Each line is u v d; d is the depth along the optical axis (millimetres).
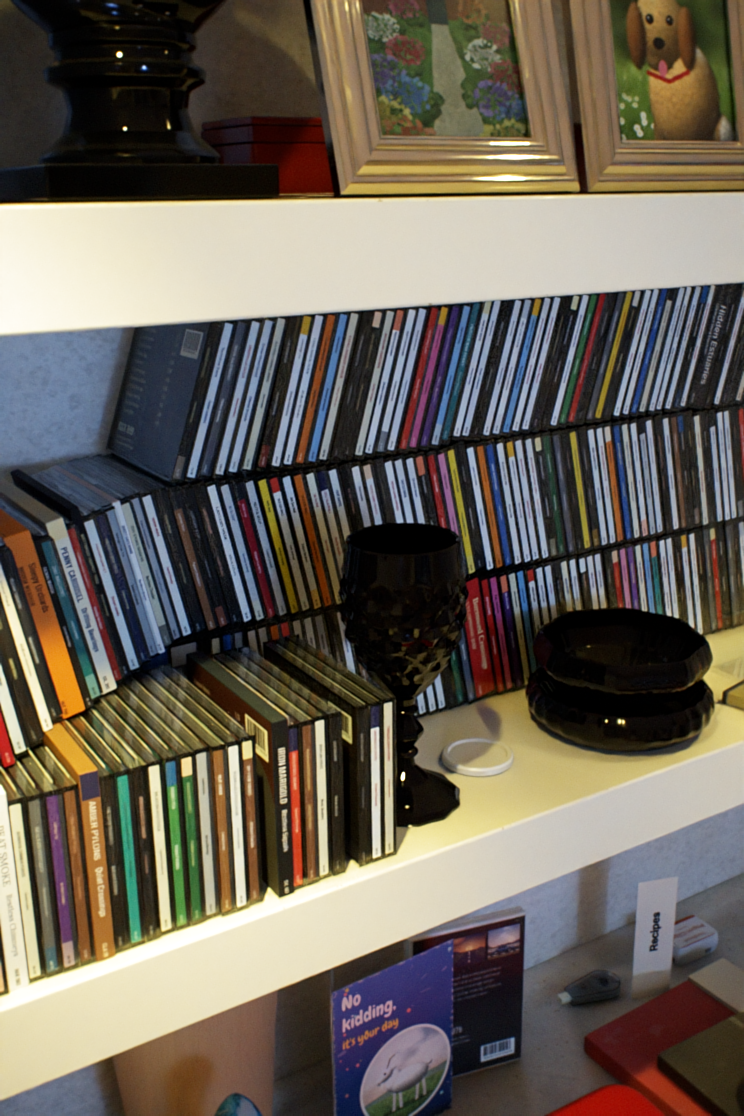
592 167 861
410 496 975
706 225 820
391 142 751
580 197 755
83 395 955
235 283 642
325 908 791
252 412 877
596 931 1484
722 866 1594
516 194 816
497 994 1240
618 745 959
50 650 746
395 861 822
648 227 792
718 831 1569
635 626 1083
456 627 835
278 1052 1248
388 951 1297
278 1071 1255
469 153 781
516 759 967
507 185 799
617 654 1075
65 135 729
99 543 793
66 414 951
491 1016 1246
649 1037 1279
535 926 1419
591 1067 1266
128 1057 1034
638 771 944
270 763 754
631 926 1508
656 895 1335
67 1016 703
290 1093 1236
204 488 873
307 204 654
